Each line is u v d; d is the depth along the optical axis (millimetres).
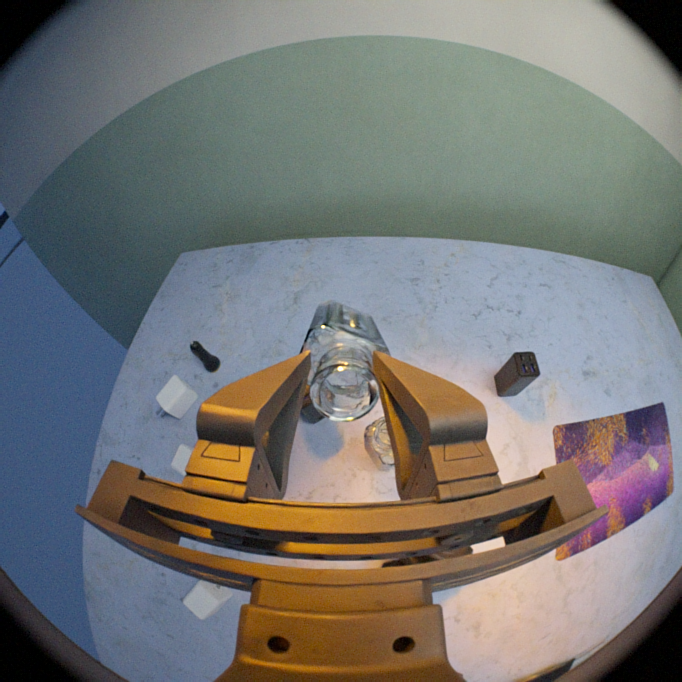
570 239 605
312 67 346
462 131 436
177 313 535
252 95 395
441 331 440
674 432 213
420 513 53
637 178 321
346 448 353
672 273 478
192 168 540
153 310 554
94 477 331
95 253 760
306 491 324
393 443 107
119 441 376
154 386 437
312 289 522
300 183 597
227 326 495
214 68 321
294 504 59
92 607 148
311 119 453
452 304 468
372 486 320
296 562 267
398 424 109
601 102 214
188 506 52
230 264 602
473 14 177
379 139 487
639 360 334
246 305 519
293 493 323
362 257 560
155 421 396
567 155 392
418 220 666
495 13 153
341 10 224
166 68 287
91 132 358
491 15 163
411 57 308
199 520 55
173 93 351
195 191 602
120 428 391
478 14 173
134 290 965
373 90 387
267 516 53
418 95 383
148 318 541
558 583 172
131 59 225
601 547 176
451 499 56
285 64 337
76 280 890
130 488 53
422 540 65
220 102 399
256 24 242
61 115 253
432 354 418
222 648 170
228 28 238
